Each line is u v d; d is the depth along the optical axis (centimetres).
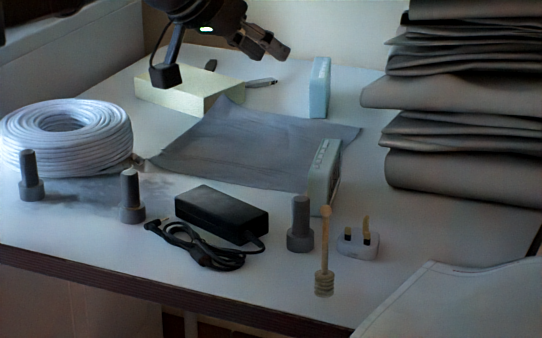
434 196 126.1
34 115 137.0
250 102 154.5
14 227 120.1
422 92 122.5
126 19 174.6
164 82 103.7
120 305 192.9
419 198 125.7
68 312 176.8
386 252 114.0
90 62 167.4
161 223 119.7
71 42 161.5
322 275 105.0
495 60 122.5
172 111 151.6
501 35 121.6
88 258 113.5
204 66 168.9
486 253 113.6
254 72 166.1
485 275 105.6
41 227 120.0
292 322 103.6
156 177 131.7
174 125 146.9
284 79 163.1
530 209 122.8
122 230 119.2
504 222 120.0
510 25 119.9
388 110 151.1
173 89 150.4
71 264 113.3
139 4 177.3
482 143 122.7
